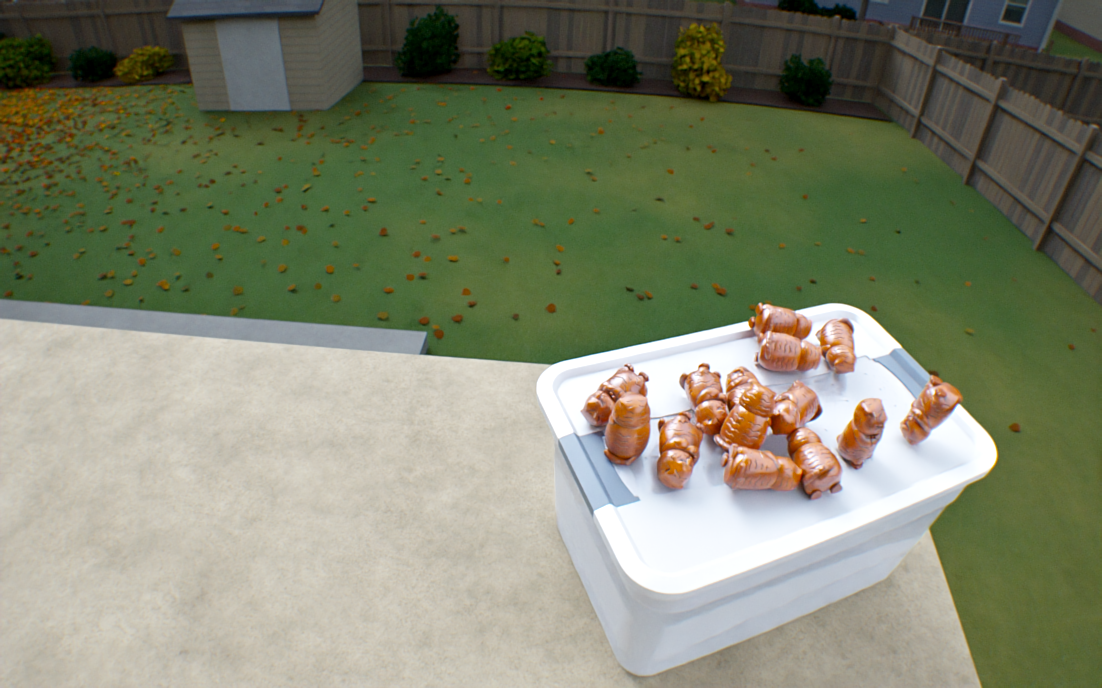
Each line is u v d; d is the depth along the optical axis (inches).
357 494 39.31
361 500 38.99
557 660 32.08
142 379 45.48
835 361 32.76
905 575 36.01
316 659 31.20
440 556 36.43
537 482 40.75
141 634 31.06
